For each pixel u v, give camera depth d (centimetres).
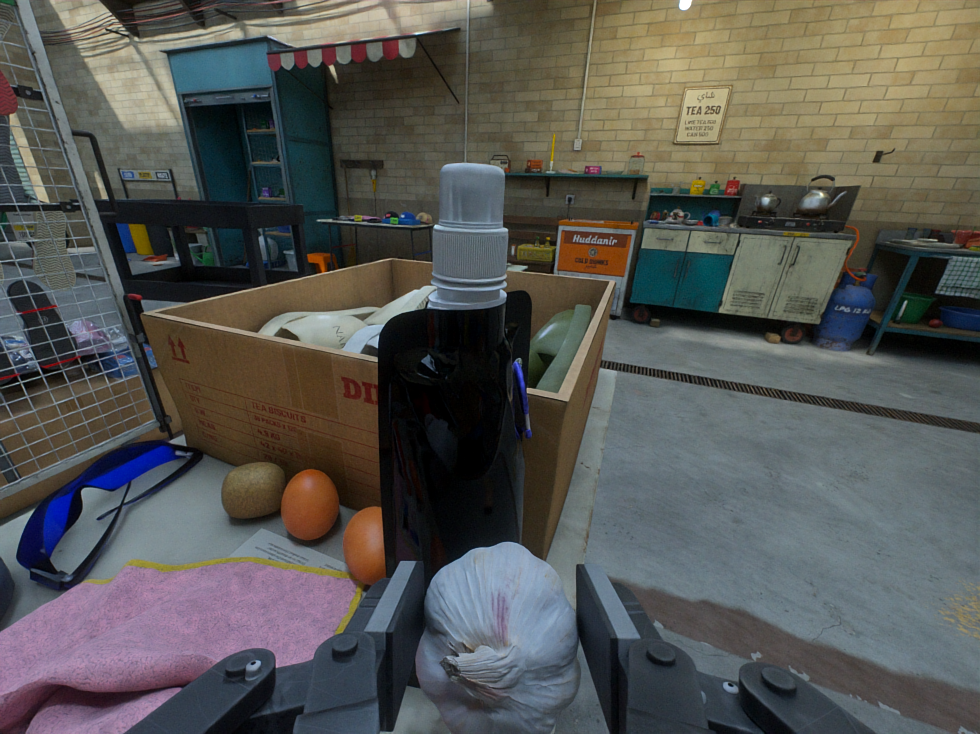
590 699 86.9
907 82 280.8
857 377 259.6
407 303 58.0
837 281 318.7
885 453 179.0
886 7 271.7
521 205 411.9
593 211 388.5
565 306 62.0
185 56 412.2
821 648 98.5
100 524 32.2
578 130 368.0
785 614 106.5
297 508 29.2
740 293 312.8
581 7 334.1
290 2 423.9
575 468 41.1
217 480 37.5
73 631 23.5
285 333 47.8
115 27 503.5
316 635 23.9
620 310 357.0
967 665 95.7
